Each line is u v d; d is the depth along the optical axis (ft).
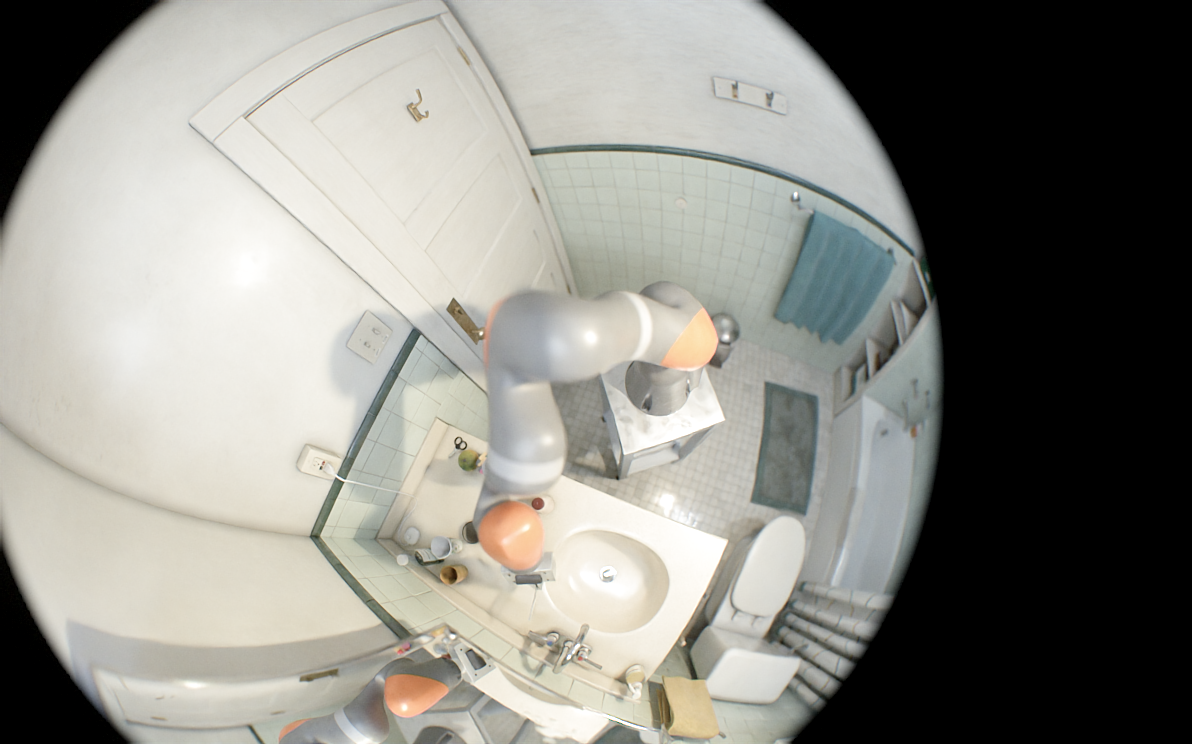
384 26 1.367
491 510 1.850
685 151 2.296
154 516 1.258
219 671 0.635
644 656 1.704
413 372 3.255
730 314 4.187
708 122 1.710
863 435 1.426
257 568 1.681
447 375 3.722
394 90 1.949
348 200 2.111
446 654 1.306
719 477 3.909
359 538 3.233
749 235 2.621
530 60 2.199
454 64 2.204
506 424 1.491
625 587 2.500
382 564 2.890
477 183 3.241
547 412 1.500
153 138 0.697
